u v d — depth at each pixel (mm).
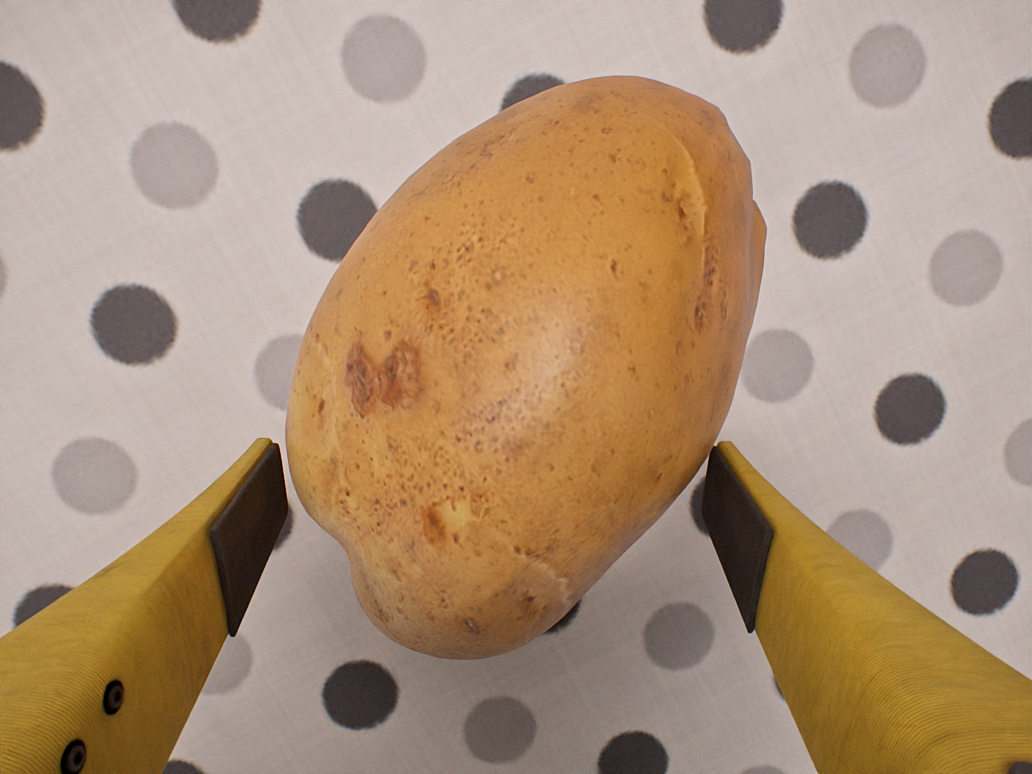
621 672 191
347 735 187
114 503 174
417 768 190
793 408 184
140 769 86
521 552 110
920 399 187
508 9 165
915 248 181
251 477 121
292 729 186
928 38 174
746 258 121
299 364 125
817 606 95
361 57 164
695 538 187
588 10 167
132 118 162
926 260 182
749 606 116
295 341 172
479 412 103
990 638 198
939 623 87
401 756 189
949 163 179
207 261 168
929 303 183
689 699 194
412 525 111
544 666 189
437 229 109
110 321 168
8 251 164
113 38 160
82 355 169
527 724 191
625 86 119
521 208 105
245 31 161
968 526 193
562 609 128
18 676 75
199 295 169
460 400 104
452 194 111
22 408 169
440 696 188
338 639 183
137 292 167
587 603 187
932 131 177
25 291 166
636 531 123
